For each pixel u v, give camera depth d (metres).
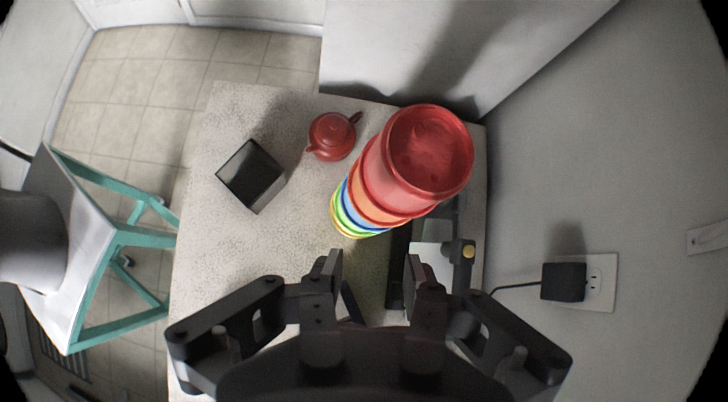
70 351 0.422
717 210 0.123
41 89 1.029
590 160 0.330
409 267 0.150
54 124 1.230
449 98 0.580
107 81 1.359
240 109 0.532
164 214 1.104
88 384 0.996
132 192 0.974
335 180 0.533
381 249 0.522
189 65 1.458
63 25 1.041
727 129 0.101
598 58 0.310
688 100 0.164
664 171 0.207
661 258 0.198
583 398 0.244
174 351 0.076
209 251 0.475
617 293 0.251
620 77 0.272
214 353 0.084
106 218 0.506
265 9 1.412
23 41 0.695
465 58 0.450
